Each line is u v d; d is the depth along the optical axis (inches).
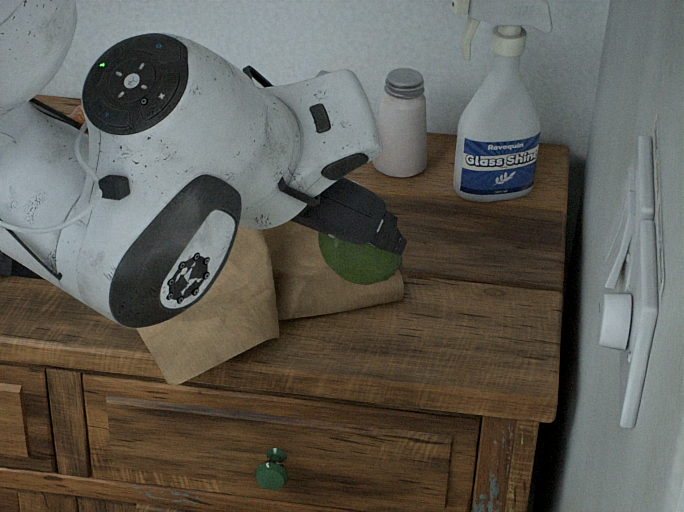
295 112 39.87
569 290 67.10
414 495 55.49
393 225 43.89
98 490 58.15
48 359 53.46
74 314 54.41
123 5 64.49
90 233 36.32
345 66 64.68
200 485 57.10
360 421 53.95
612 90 53.38
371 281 46.95
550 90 63.93
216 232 37.10
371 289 54.83
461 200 61.16
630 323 33.29
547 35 62.42
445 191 61.44
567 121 64.71
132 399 54.90
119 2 64.43
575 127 64.83
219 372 52.64
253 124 37.16
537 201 61.02
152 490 57.71
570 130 64.95
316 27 63.77
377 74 64.69
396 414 53.52
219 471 56.23
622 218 36.13
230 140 36.57
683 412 25.96
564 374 63.57
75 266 36.75
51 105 66.18
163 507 58.32
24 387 55.37
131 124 35.00
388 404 53.32
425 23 62.91
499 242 58.65
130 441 55.97
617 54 52.88
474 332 54.13
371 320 54.54
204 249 37.02
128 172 35.55
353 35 63.74
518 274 57.00
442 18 62.66
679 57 32.74
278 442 54.89
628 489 33.24
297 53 64.65
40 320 54.08
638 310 31.85
